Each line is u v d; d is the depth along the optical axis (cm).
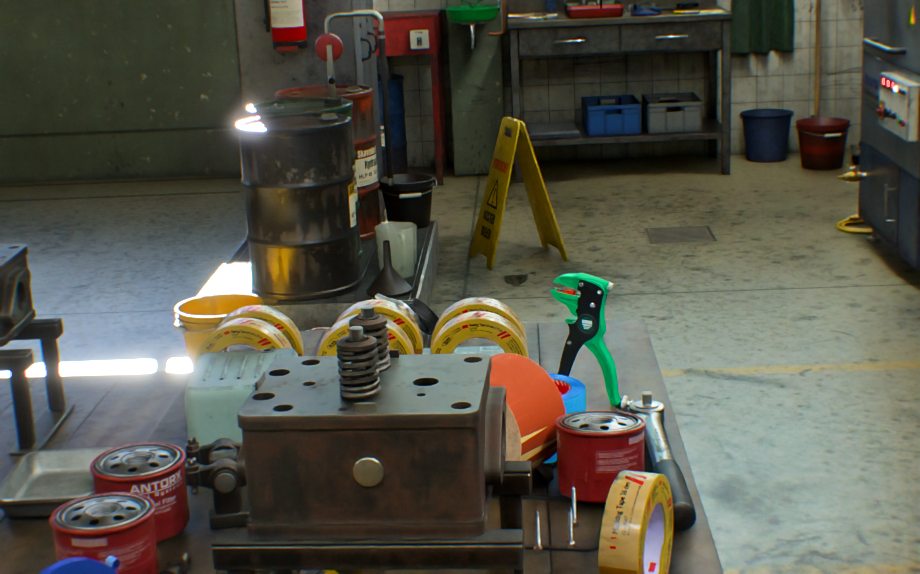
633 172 815.8
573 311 189.2
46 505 177.0
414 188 598.1
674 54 842.2
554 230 622.7
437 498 118.6
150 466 155.2
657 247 639.9
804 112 848.5
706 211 707.4
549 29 778.4
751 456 398.8
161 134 864.8
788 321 521.4
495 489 133.1
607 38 778.7
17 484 185.4
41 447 201.3
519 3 834.3
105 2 845.4
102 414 214.5
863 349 486.1
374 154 589.9
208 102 858.8
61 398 215.3
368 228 589.9
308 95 585.3
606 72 846.2
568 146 858.4
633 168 827.8
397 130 814.0
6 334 198.9
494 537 118.8
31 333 211.7
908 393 442.2
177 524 155.4
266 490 119.8
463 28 807.9
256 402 121.2
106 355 519.2
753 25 835.6
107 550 138.6
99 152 868.9
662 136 791.9
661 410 182.0
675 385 459.2
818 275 581.3
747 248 630.5
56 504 177.0
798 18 834.4
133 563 140.2
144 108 861.0
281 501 119.9
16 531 174.6
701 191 755.2
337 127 494.9
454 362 129.3
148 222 743.0
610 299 560.8
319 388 124.0
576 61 845.1
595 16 778.9
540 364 208.8
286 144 488.8
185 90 857.4
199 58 852.1
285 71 617.7
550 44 780.5
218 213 757.2
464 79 815.3
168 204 787.2
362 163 581.9
